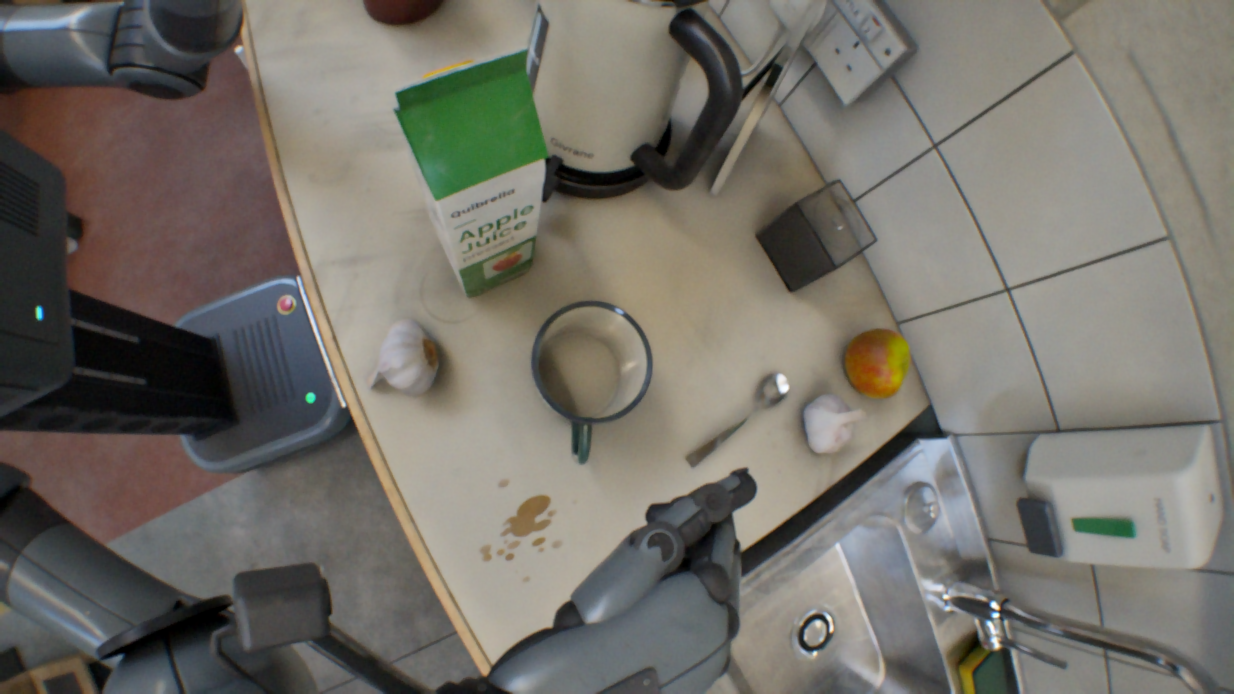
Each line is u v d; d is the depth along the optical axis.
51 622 0.193
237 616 0.089
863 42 0.351
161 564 0.958
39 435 0.905
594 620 0.157
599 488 0.394
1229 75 0.135
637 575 0.168
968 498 0.465
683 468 0.414
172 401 0.676
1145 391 0.255
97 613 0.215
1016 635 0.451
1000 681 0.454
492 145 0.216
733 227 0.470
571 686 0.139
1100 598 0.328
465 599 0.354
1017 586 0.435
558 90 0.326
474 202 0.240
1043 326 0.330
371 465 1.154
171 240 1.108
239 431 0.873
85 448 0.947
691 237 0.457
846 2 0.342
